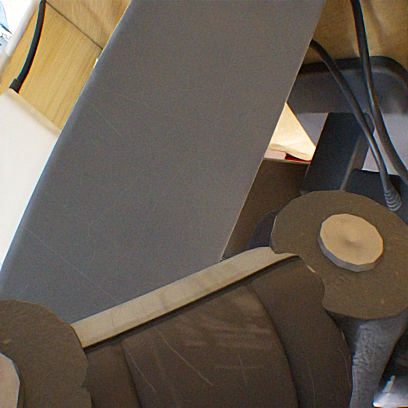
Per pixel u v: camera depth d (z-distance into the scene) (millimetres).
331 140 263
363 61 164
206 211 107
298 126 353
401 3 167
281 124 371
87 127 93
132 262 99
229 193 110
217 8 106
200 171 106
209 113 106
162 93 101
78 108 93
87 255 95
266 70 113
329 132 268
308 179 266
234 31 109
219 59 107
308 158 395
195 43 104
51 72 374
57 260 92
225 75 108
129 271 99
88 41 388
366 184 227
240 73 110
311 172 266
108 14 315
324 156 262
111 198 97
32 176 185
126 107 97
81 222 94
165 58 101
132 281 100
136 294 100
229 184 110
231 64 109
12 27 533
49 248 91
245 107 111
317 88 263
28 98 366
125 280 99
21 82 273
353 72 223
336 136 260
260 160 114
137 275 100
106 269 97
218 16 106
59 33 375
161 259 103
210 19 105
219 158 108
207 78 106
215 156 108
